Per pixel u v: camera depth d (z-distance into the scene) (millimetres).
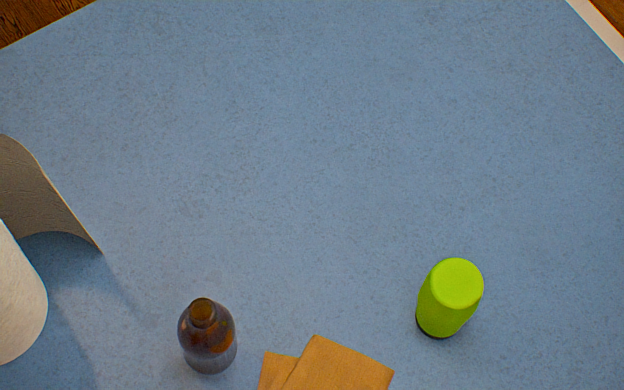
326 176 1273
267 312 1193
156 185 1259
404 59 1352
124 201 1248
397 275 1219
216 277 1210
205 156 1279
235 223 1241
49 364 1157
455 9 1390
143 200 1249
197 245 1226
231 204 1251
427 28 1375
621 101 1337
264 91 1323
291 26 1368
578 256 1239
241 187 1262
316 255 1227
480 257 1233
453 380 1166
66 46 1341
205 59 1341
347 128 1304
